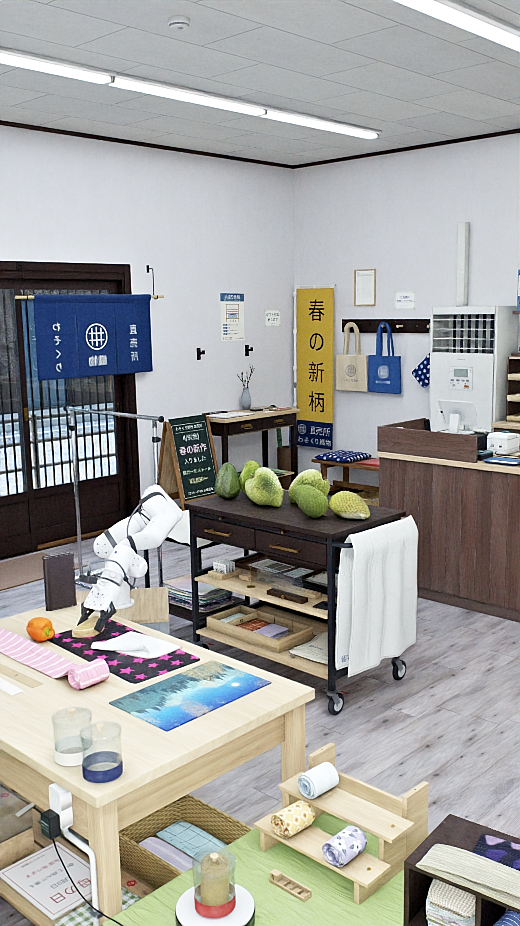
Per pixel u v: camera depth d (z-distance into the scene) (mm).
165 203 7235
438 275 7384
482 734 3736
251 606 4761
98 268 6811
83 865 2620
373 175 7687
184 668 2639
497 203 6929
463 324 7225
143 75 4996
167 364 7439
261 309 8190
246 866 2175
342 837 2075
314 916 1993
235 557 6449
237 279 7924
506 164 6832
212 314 7749
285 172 8222
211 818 2711
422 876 1982
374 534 3830
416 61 4808
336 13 3995
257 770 3478
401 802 2251
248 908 1966
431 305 7471
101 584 2958
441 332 7189
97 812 1992
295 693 2454
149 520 3407
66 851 2689
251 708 2367
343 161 7885
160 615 3450
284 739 2492
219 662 2668
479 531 5099
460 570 5226
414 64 4868
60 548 6779
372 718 3898
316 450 8591
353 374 8040
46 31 4179
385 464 5495
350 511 3933
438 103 5824
